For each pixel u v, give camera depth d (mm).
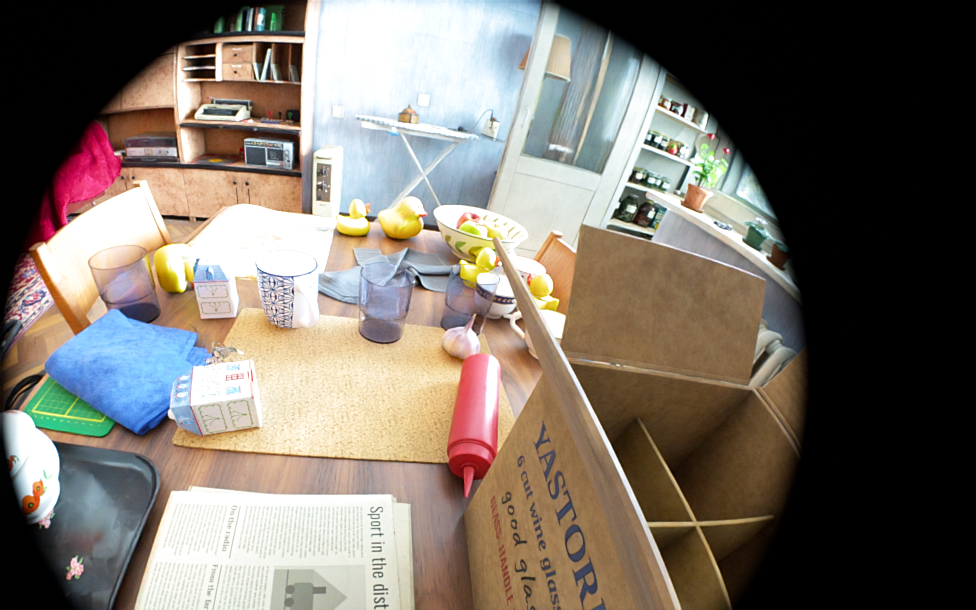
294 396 430
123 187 2374
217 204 2534
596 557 148
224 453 358
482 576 277
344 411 424
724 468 246
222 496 303
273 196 2524
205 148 2584
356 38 2170
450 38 2184
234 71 2042
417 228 857
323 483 352
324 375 466
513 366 551
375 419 422
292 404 420
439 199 2978
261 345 491
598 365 216
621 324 215
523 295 122
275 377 449
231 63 2028
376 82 2376
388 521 311
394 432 412
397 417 430
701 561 174
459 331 521
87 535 266
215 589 246
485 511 291
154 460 337
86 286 571
